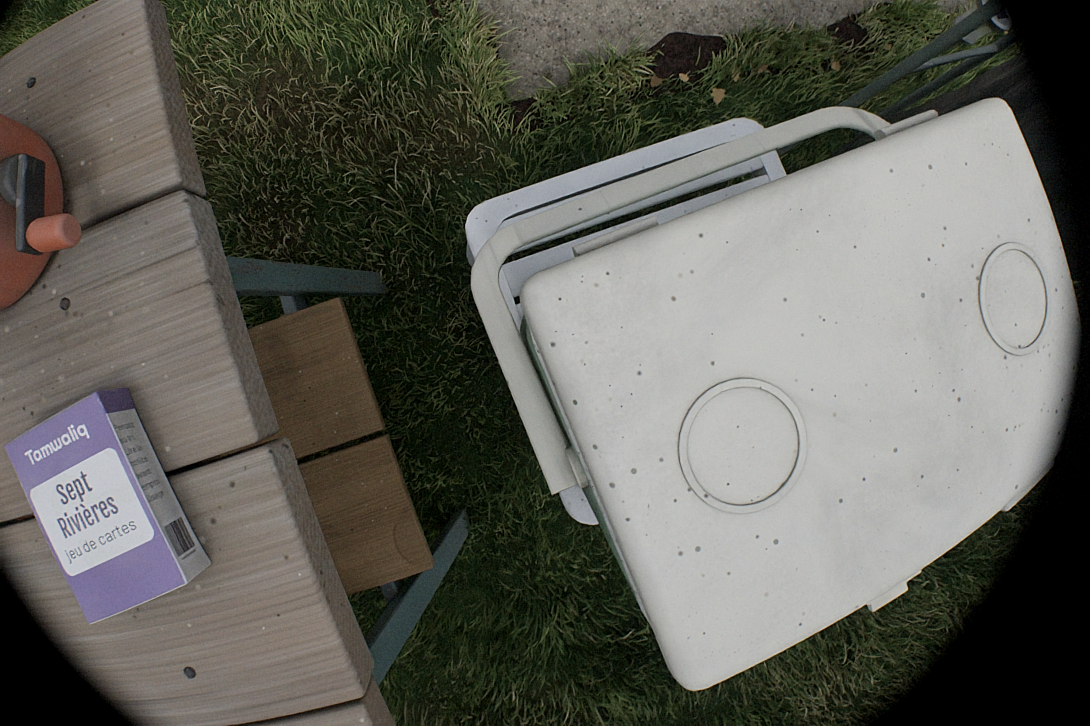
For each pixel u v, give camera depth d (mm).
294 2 1010
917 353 298
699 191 996
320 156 1021
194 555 203
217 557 211
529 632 940
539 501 966
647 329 294
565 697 892
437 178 1023
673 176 478
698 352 294
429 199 1018
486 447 935
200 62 1035
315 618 210
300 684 207
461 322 978
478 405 981
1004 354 299
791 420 291
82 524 190
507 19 1055
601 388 290
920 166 310
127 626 206
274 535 213
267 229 1003
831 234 303
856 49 1075
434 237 981
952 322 300
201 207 240
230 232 1001
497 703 903
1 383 215
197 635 207
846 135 1047
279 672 207
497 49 998
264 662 207
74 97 231
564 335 293
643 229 338
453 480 936
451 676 927
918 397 295
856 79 1073
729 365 294
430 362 986
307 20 1026
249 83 1032
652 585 282
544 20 1057
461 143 1031
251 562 212
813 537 285
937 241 305
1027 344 301
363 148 1025
